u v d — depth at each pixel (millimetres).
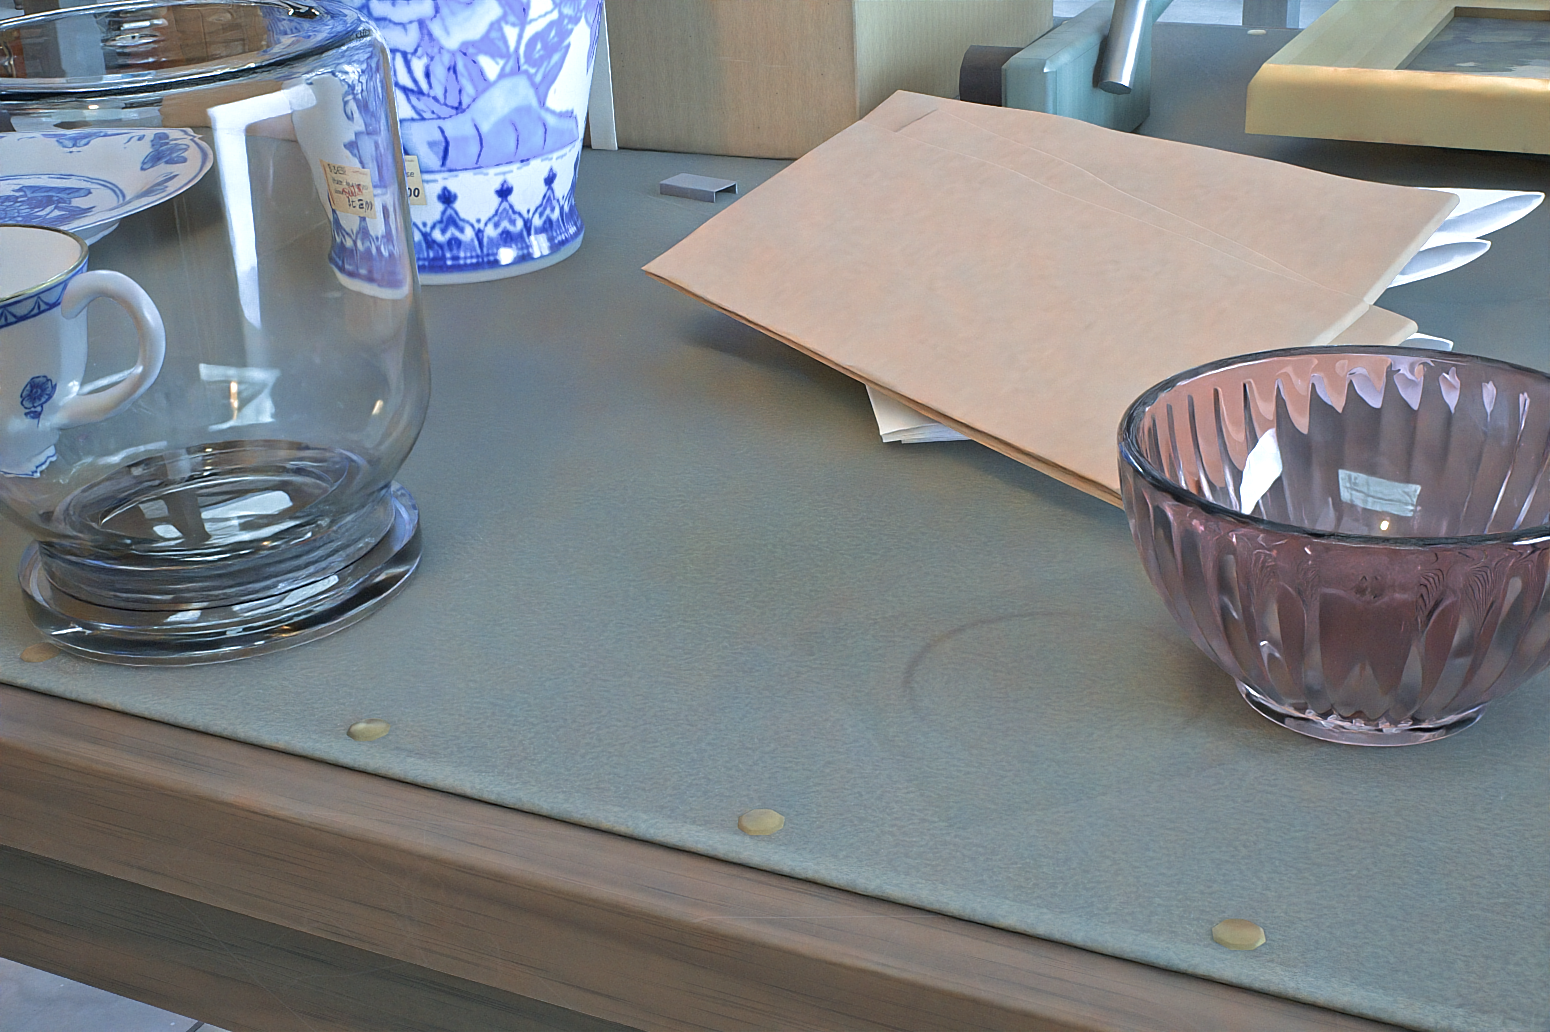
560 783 443
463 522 566
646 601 518
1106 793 429
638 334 696
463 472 598
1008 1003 376
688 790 438
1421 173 819
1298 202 613
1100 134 668
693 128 892
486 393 653
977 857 411
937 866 409
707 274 648
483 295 741
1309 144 865
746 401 636
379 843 434
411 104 716
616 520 563
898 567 528
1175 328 570
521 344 693
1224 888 397
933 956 388
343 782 454
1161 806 424
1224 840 412
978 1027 380
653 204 834
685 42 878
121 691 490
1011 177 647
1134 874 403
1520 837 408
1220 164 639
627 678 483
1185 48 1034
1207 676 471
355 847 438
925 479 577
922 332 597
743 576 528
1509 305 679
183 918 536
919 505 562
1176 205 627
